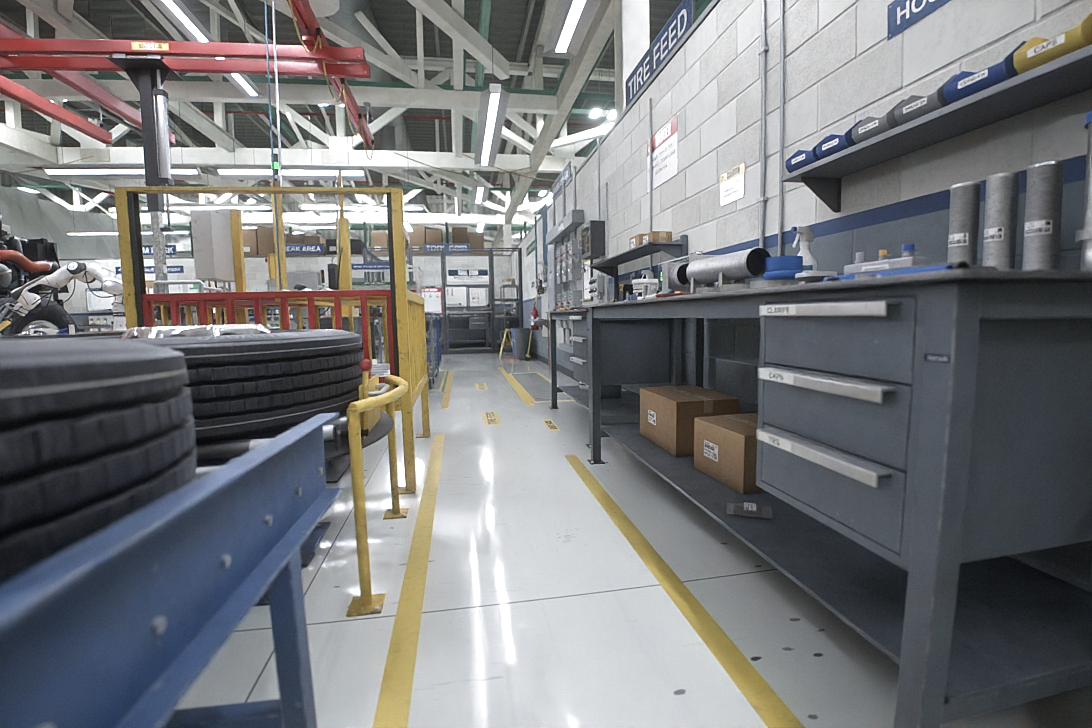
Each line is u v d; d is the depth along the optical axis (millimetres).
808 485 1049
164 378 588
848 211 1826
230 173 8163
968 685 816
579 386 4531
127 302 2121
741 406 2609
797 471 1083
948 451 731
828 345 977
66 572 346
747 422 1940
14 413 383
